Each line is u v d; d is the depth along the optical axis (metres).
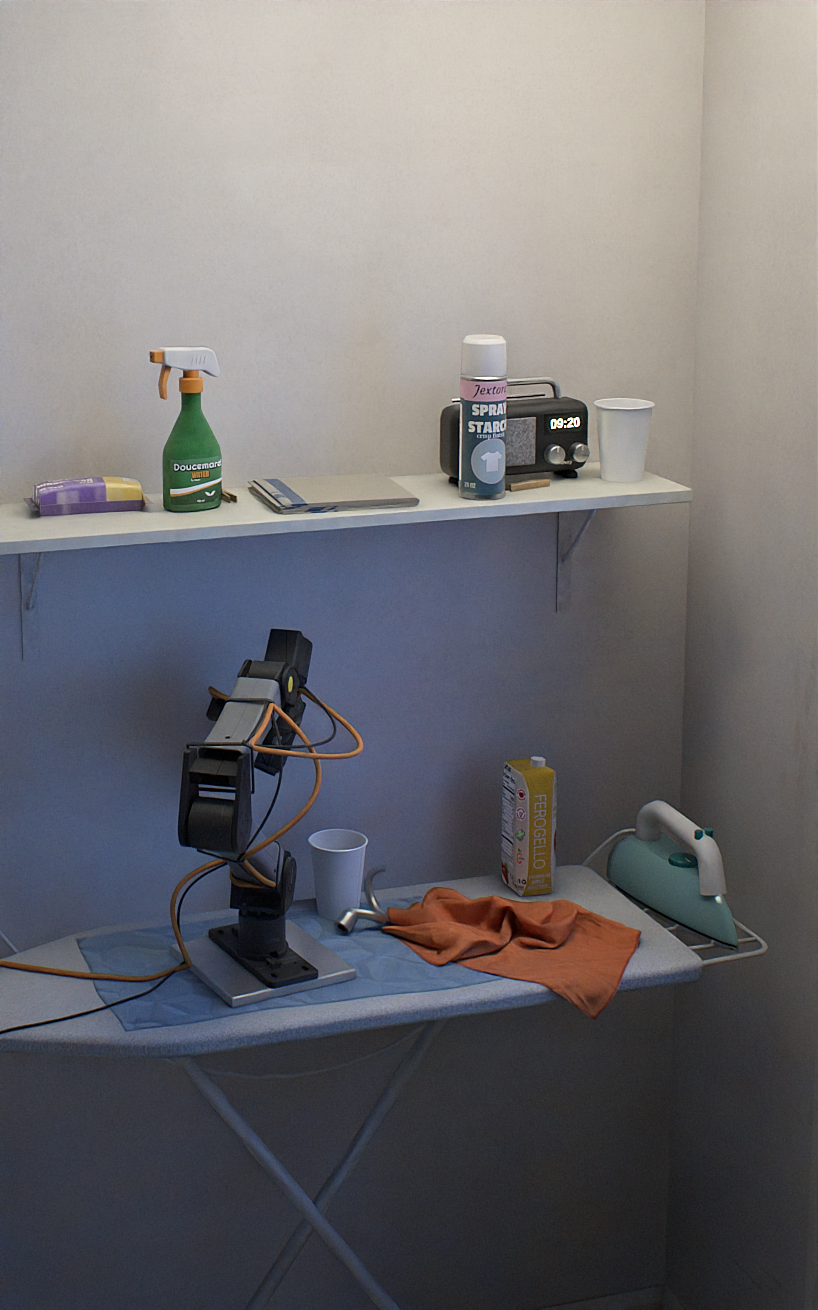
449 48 2.972
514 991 2.782
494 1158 3.303
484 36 2.984
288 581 3.038
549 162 3.045
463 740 3.163
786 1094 3.036
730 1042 3.183
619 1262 3.404
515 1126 3.304
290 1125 3.189
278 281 2.957
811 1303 2.976
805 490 2.894
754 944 3.098
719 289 3.084
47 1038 2.666
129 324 2.905
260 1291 2.992
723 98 3.041
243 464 2.988
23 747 2.964
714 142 3.072
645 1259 3.418
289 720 2.691
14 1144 3.063
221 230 2.920
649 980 2.836
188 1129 3.140
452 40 2.971
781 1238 3.074
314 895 3.135
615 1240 3.395
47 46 2.808
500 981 2.806
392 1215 3.267
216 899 3.090
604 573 3.184
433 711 3.140
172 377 2.936
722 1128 3.223
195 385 2.816
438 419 3.063
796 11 2.846
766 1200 3.108
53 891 3.014
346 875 2.986
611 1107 3.350
